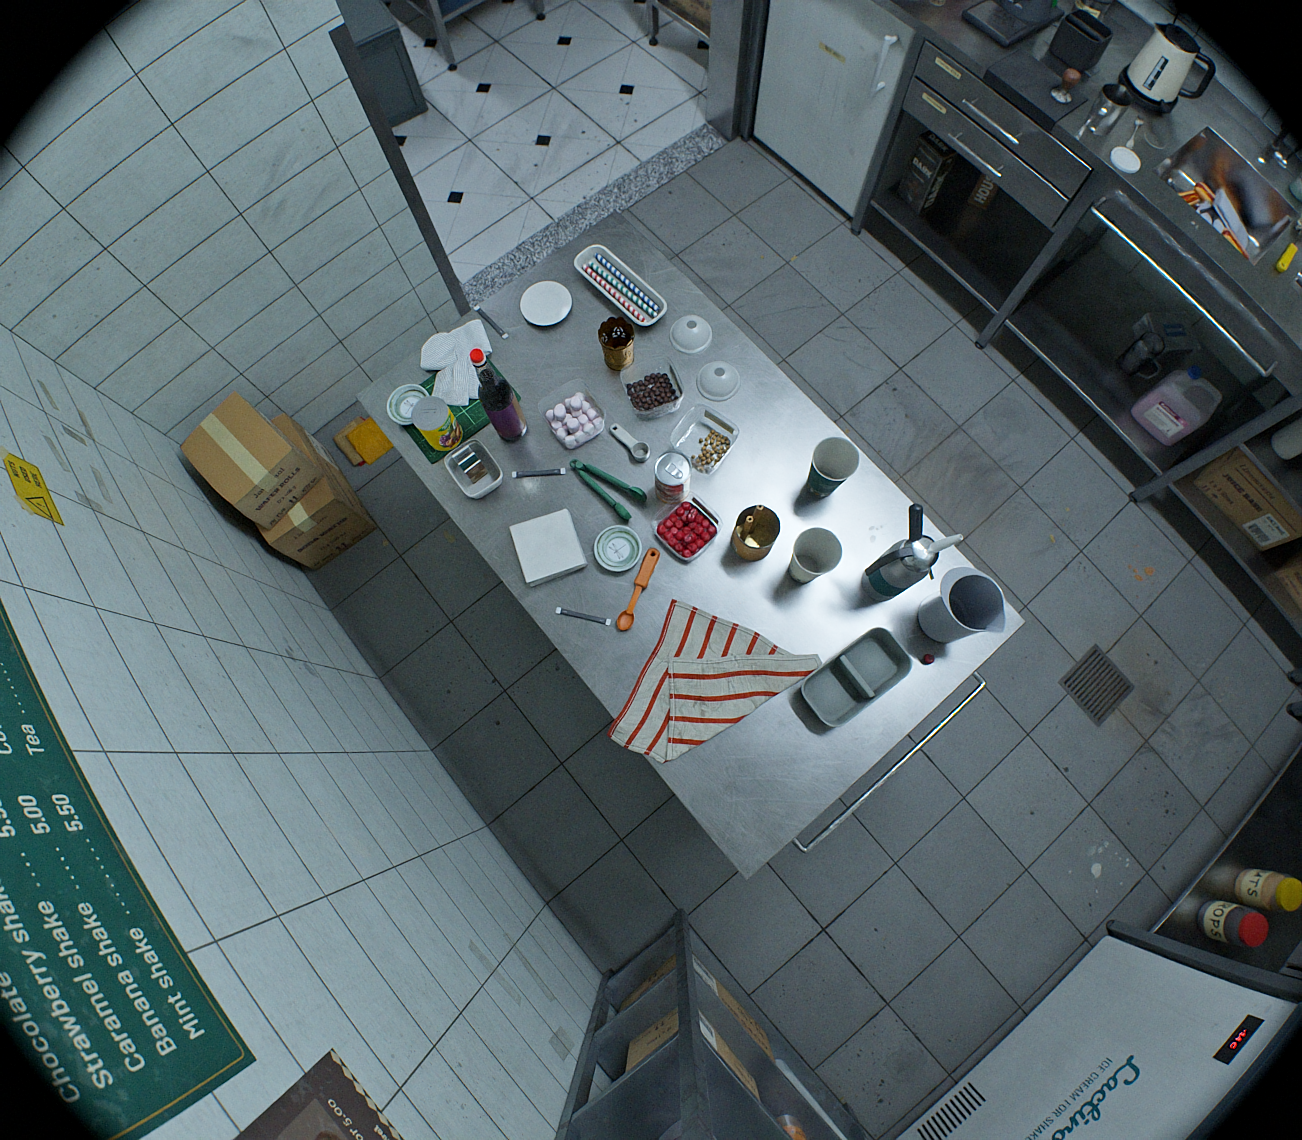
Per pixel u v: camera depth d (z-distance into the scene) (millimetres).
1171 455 2120
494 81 2796
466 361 1435
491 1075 1090
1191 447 2326
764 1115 1112
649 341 1480
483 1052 1126
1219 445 1837
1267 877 1703
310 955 928
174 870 807
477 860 1810
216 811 977
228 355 1894
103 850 719
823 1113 1645
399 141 2731
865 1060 1910
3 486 998
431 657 2223
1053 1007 1810
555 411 1391
